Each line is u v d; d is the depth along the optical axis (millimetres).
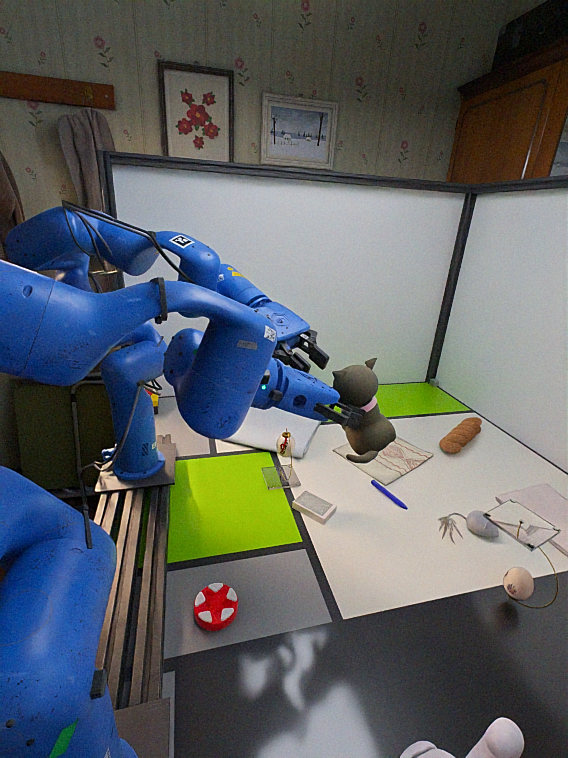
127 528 785
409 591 727
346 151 1761
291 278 1386
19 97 1424
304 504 905
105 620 605
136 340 925
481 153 1623
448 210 1432
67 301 292
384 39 1624
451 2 1626
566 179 1057
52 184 1564
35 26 1372
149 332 921
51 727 271
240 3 1473
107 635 584
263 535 836
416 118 1773
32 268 758
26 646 270
